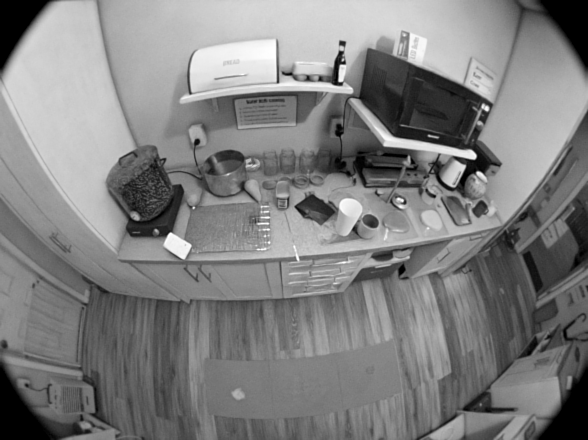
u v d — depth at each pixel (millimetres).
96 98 478
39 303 576
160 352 1156
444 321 1356
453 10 361
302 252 795
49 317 650
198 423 824
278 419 935
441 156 1207
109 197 699
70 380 496
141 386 909
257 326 1400
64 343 717
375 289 1598
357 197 985
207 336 1312
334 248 809
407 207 928
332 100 894
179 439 672
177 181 1034
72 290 1040
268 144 1079
